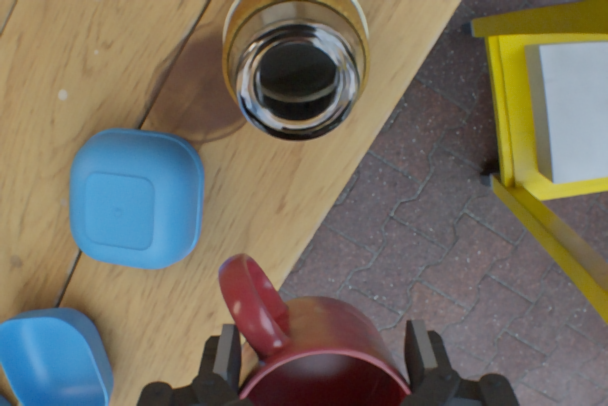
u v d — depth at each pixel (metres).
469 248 1.416
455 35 1.290
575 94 0.994
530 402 1.518
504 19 0.930
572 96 0.996
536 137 1.110
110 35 0.410
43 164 0.440
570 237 0.836
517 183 1.147
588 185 1.135
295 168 0.426
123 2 0.403
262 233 0.440
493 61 1.100
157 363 0.477
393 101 0.409
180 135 0.426
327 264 1.453
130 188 0.391
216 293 0.456
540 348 1.474
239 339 0.254
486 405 0.196
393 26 0.395
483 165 1.362
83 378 0.482
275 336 0.246
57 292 0.468
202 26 0.404
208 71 0.412
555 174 1.035
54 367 0.483
